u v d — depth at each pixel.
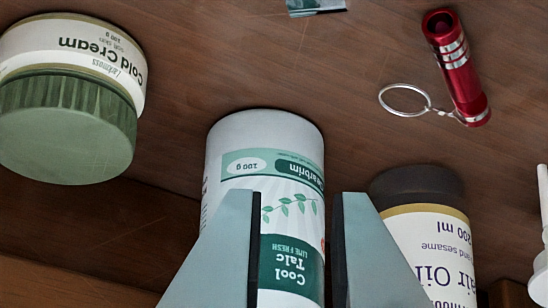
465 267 0.528
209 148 0.517
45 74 0.437
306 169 0.500
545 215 0.535
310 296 0.468
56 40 0.440
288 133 0.504
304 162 0.501
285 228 0.476
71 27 0.445
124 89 0.454
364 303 0.206
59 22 0.445
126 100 0.452
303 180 0.495
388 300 0.207
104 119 0.434
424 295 0.209
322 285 0.482
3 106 0.435
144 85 0.467
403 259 0.219
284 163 0.494
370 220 0.230
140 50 0.466
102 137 0.443
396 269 0.216
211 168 0.506
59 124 0.435
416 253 0.523
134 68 0.457
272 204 0.481
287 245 0.472
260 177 0.488
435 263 0.520
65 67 0.439
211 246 0.221
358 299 0.207
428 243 0.526
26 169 0.468
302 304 0.463
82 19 0.448
